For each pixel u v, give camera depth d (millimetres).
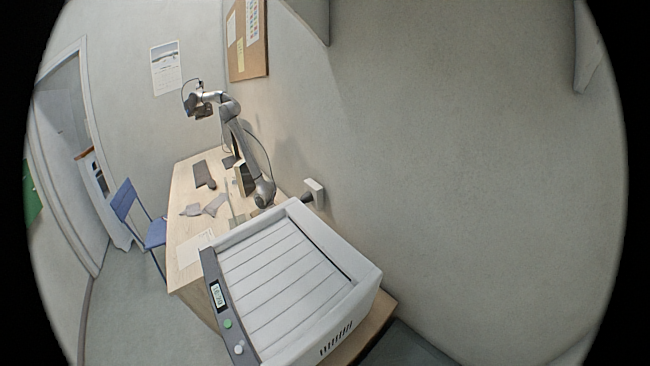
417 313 443
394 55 300
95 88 513
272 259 426
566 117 82
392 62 310
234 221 775
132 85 815
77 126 711
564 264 96
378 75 346
